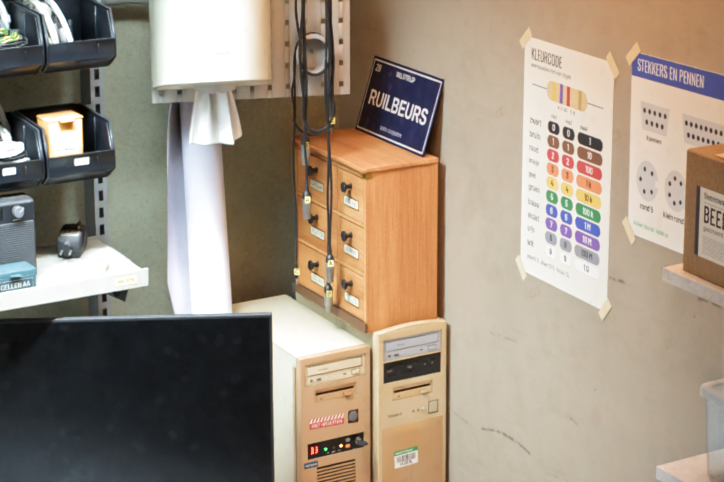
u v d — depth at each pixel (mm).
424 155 4087
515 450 3974
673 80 3371
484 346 4036
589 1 3568
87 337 3807
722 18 3237
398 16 4199
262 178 4427
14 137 3934
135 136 4245
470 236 4036
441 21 4042
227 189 4387
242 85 4019
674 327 3451
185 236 4233
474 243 4025
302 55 4064
